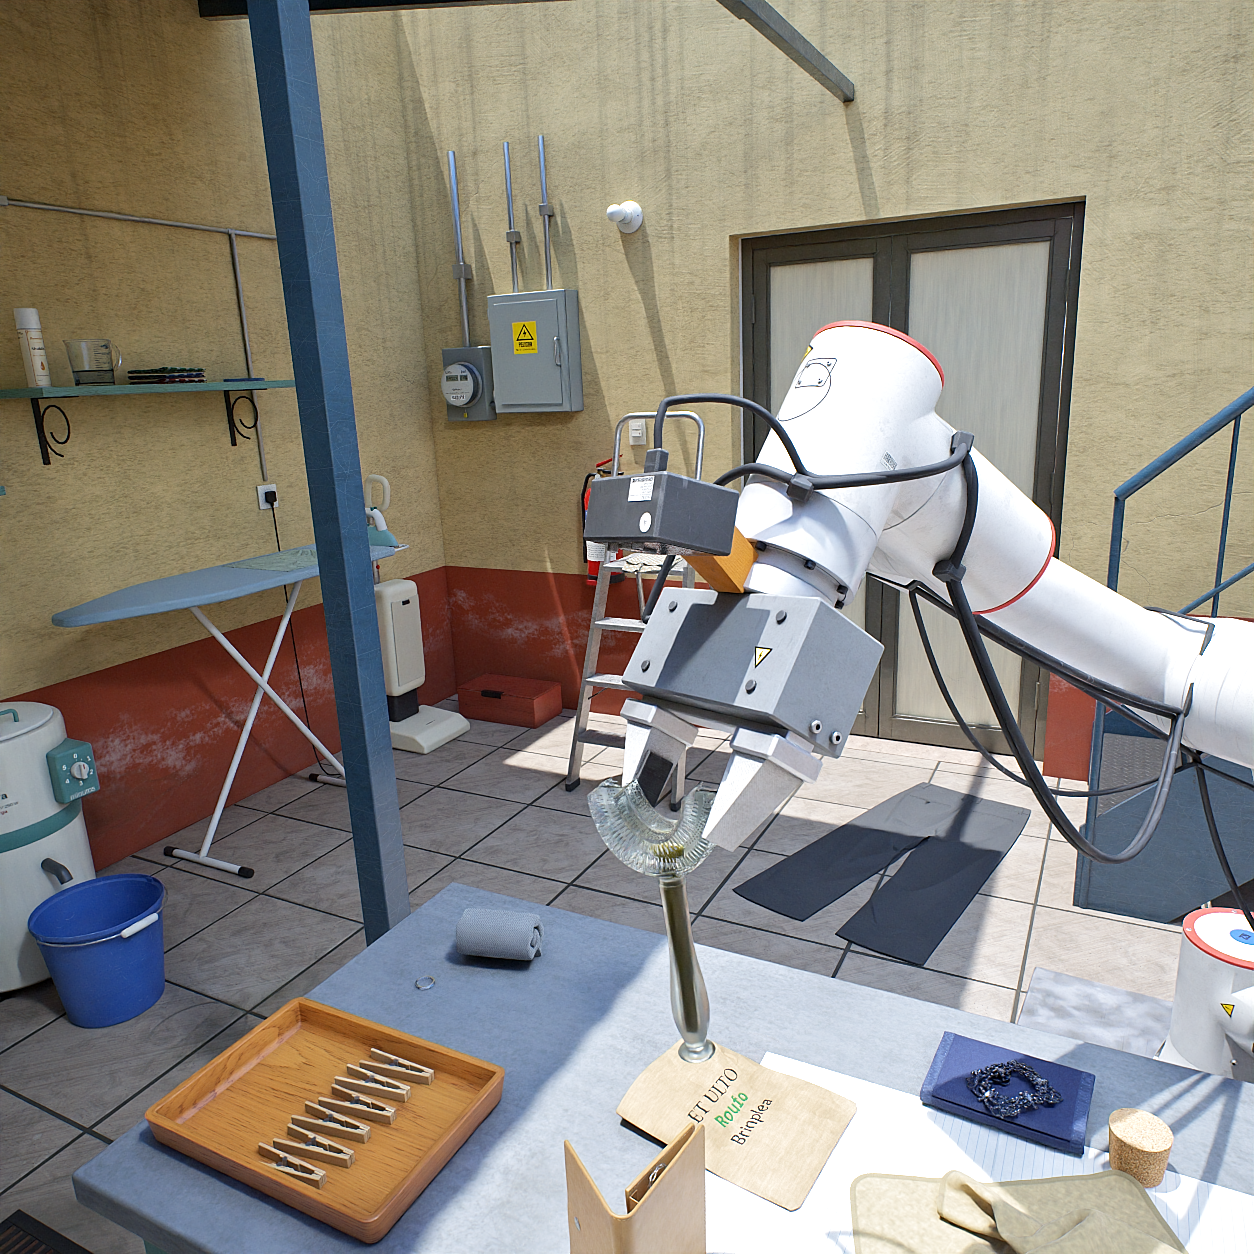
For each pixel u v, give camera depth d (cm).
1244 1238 69.1
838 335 51.7
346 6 279.0
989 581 56.6
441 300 403.3
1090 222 289.7
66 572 280.7
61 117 268.7
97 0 274.9
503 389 387.4
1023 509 56.1
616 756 370.6
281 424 347.0
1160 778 73.0
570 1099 85.5
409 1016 97.7
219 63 312.0
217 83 312.0
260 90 111.2
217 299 318.7
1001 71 290.6
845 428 49.5
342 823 323.2
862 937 245.0
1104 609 75.7
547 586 414.4
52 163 267.5
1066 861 279.1
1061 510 324.6
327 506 122.6
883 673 368.6
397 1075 88.0
